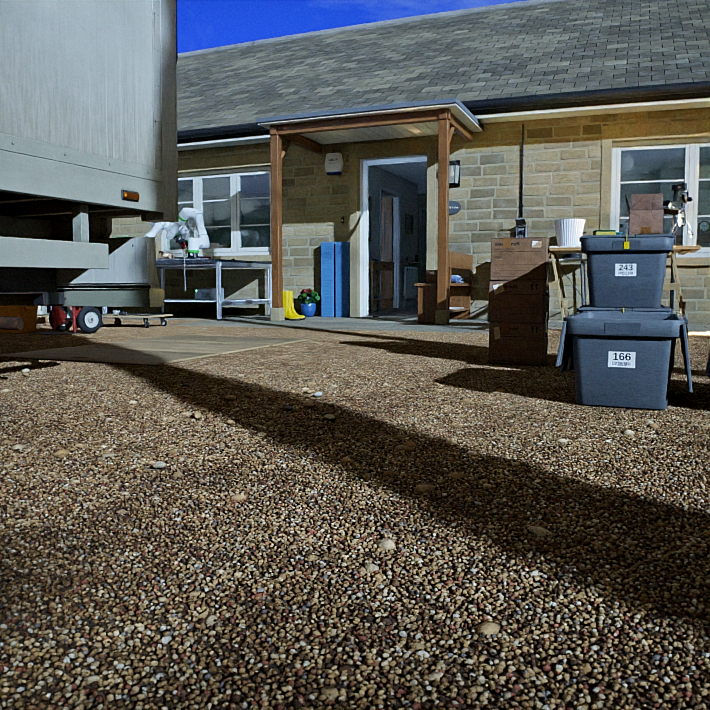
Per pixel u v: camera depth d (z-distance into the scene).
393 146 8.821
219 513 1.329
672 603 0.945
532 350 3.713
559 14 11.380
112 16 2.610
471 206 8.523
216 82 12.033
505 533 1.212
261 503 1.384
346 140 8.932
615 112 7.733
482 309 8.599
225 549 1.154
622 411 2.370
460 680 0.756
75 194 2.476
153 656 0.807
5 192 2.459
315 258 9.396
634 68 7.867
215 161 9.840
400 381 3.139
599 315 2.937
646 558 1.092
